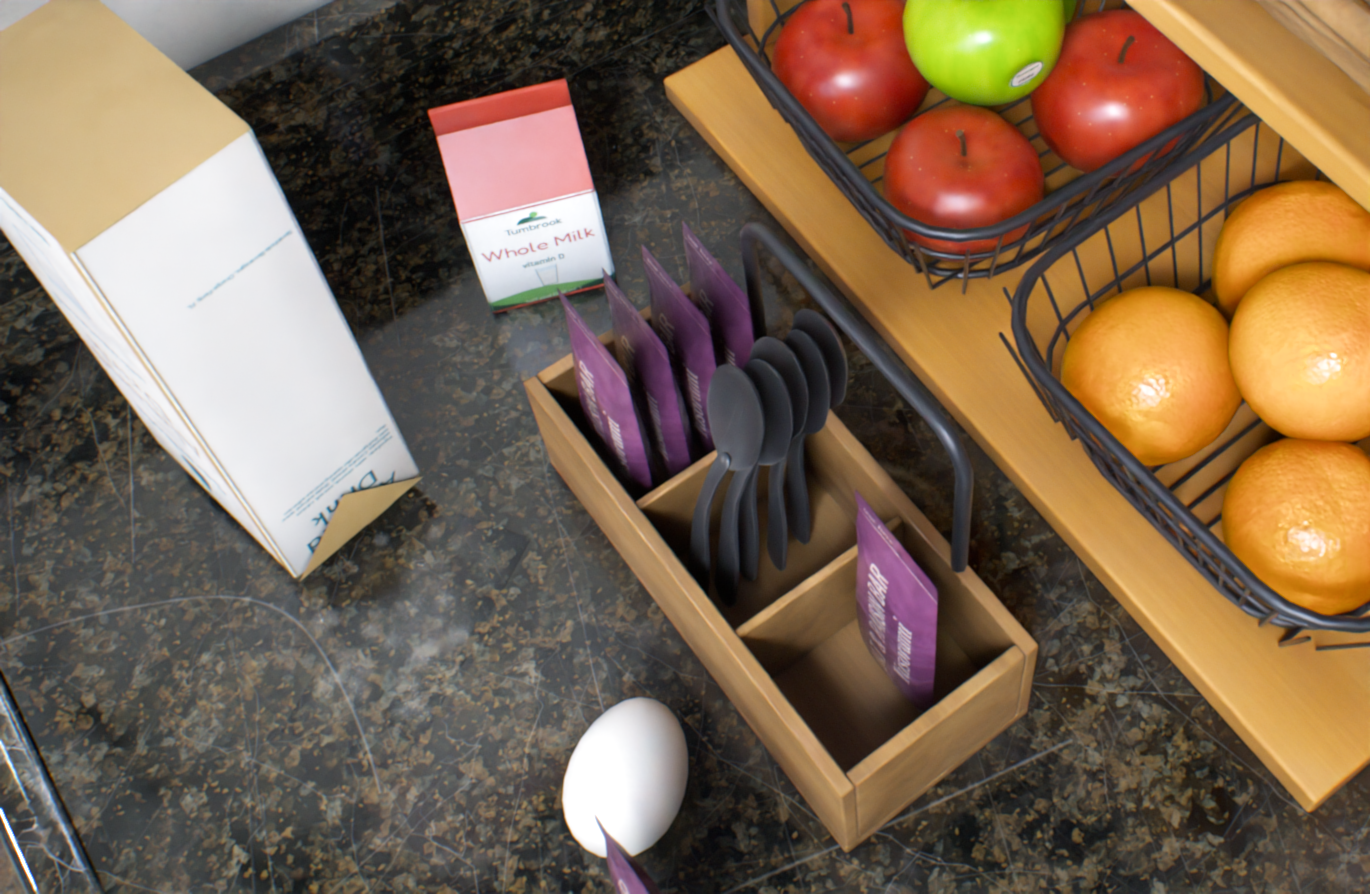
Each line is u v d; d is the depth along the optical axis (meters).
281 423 0.598
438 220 0.781
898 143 0.724
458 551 0.684
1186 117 0.702
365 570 0.679
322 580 0.677
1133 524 0.676
